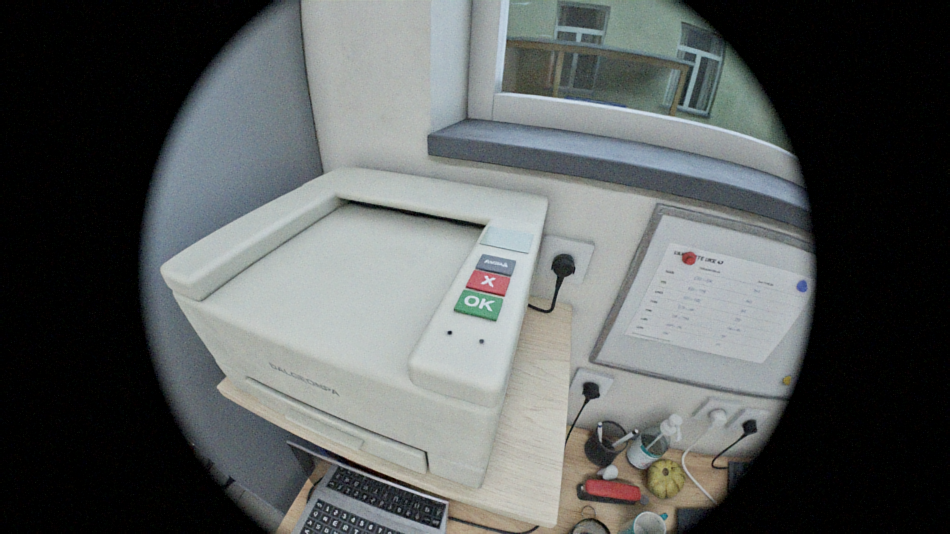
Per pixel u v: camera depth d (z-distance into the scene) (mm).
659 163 404
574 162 407
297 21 395
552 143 445
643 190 418
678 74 5699
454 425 221
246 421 474
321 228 380
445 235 383
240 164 385
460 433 227
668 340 540
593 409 733
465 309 227
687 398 623
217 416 411
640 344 564
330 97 469
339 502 590
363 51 414
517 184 468
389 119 465
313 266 312
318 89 466
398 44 397
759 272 417
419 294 286
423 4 359
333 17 393
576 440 759
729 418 623
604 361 616
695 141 506
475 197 416
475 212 376
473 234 390
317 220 392
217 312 250
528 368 442
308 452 490
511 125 559
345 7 381
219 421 415
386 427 265
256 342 249
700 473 672
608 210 450
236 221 328
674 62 4483
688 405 634
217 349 304
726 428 645
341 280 296
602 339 578
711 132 488
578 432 778
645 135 529
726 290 451
